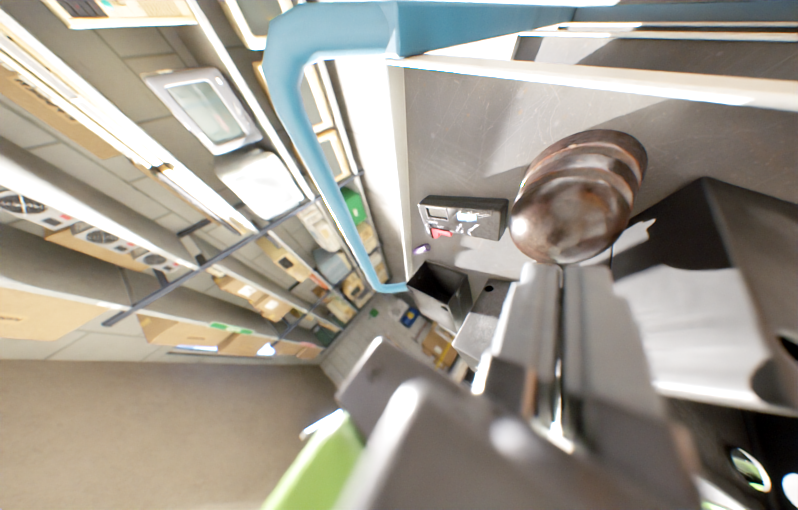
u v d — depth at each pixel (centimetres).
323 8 10.9
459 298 31.1
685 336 6.4
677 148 9.7
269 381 238.9
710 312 6.2
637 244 10.8
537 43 30.1
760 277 6.0
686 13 36.9
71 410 98.9
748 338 5.2
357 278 269.0
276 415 200.7
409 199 27.1
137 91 89.9
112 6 56.9
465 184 19.3
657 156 10.3
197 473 115.2
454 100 14.6
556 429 73.1
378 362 5.0
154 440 113.2
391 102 16.1
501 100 12.8
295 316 239.3
